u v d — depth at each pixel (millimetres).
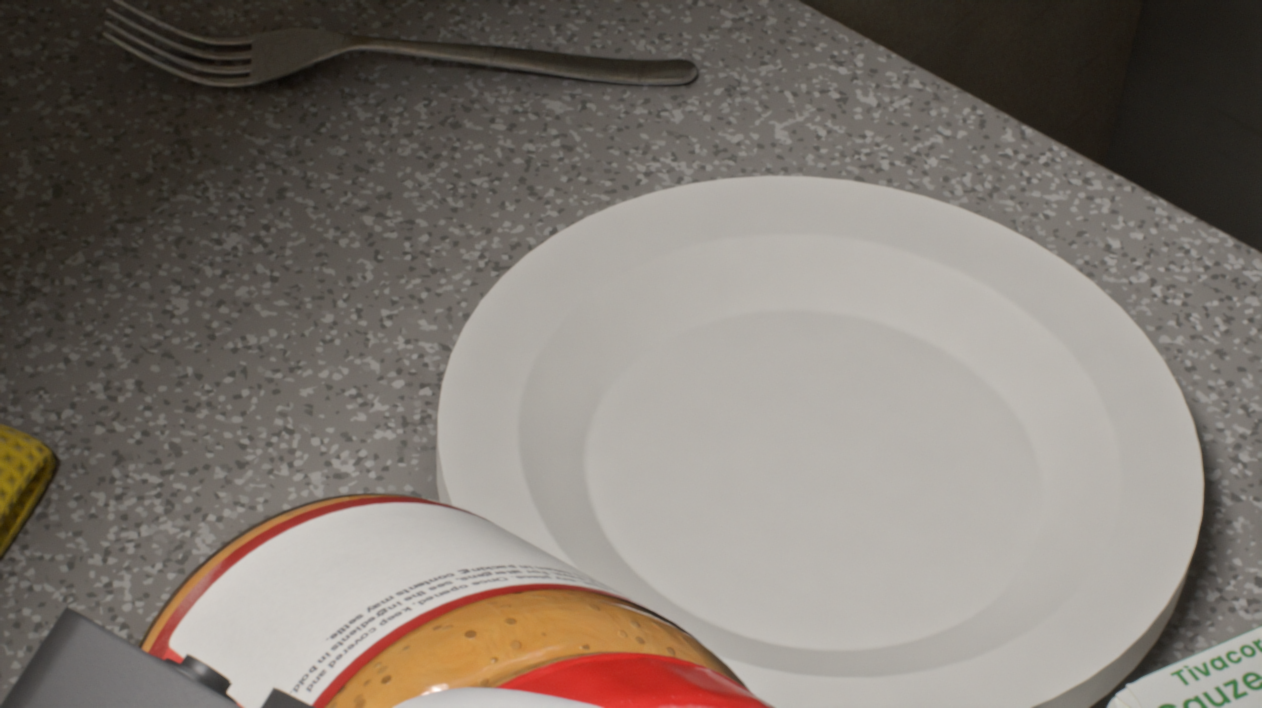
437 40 1084
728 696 401
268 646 443
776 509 923
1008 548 918
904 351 972
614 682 400
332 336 982
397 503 480
